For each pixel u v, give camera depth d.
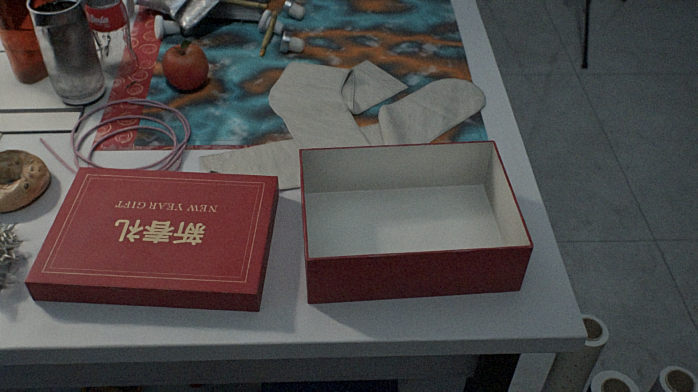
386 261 0.664
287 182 0.824
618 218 1.995
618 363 1.654
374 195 0.810
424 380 1.332
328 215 0.786
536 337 0.680
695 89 2.452
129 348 0.665
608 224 1.977
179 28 1.042
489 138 0.893
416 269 0.677
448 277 0.690
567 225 1.972
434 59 1.016
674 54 2.609
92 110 0.912
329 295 0.693
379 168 0.793
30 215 0.782
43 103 0.923
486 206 0.801
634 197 2.058
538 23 2.750
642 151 2.207
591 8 2.841
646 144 2.232
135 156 0.855
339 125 0.900
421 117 0.915
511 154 0.871
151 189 0.772
